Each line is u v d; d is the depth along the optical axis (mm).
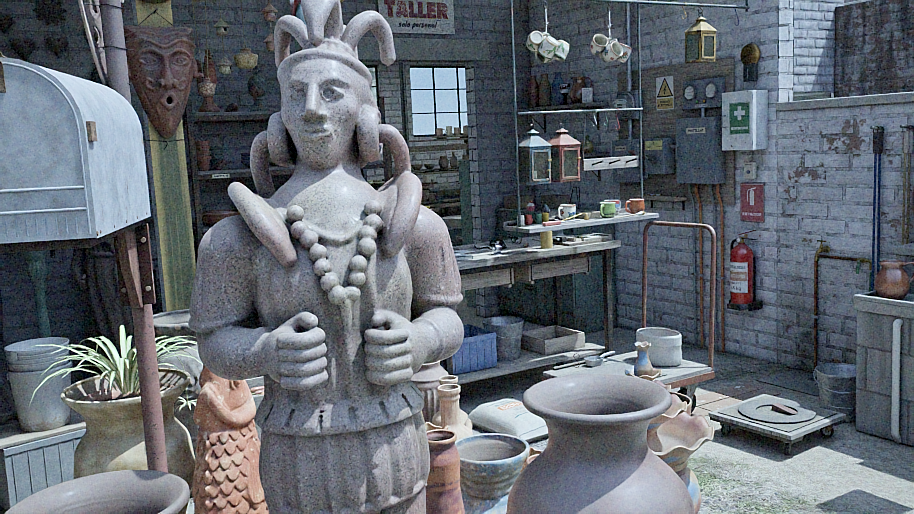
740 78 5292
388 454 1921
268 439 1923
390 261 1901
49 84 1909
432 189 12473
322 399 1861
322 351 1770
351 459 1876
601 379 2088
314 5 1932
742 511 3302
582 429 1829
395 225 1858
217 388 3022
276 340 1752
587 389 2075
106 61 2561
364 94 1979
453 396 3792
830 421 3935
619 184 6322
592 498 1816
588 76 6483
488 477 3027
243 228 1878
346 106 1898
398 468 1933
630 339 6113
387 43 2125
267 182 2049
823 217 4908
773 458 3821
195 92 5694
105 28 2541
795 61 8820
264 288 1857
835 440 4004
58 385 3717
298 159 1983
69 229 1954
